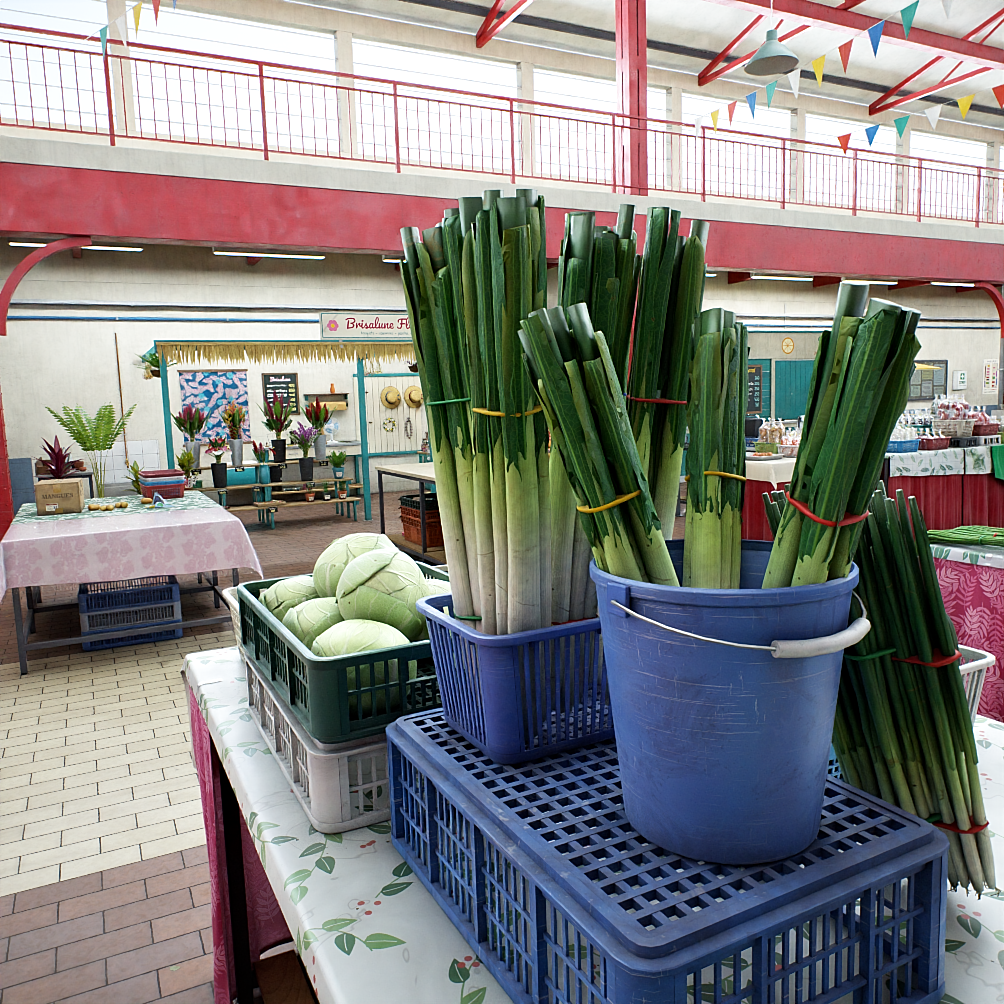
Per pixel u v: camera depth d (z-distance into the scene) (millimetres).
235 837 1966
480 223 868
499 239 854
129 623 5349
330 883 1071
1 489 8342
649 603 750
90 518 5546
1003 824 1158
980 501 8054
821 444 709
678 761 768
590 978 723
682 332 1001
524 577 957
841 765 1001
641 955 667
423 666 1495
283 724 1405
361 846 1157
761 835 766
